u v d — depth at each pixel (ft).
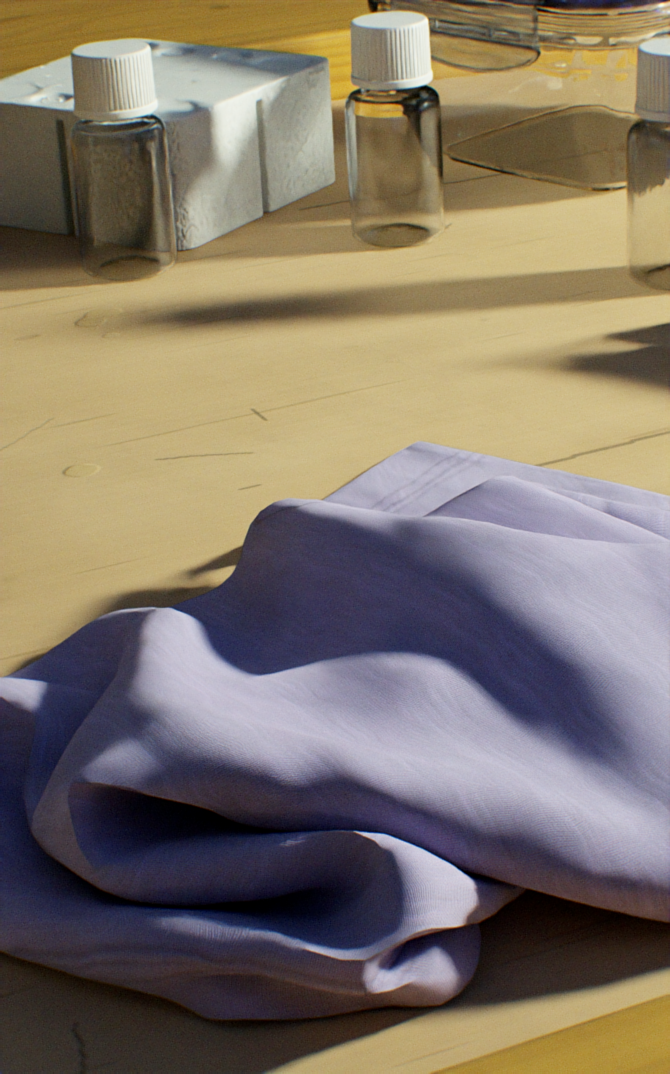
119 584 2.007
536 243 2.826
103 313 2.673
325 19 3.598
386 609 1.696
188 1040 1.412
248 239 2.905
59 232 2.965
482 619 1.636
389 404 2.362
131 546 2.078
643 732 1.542
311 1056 1.391
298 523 1.886
